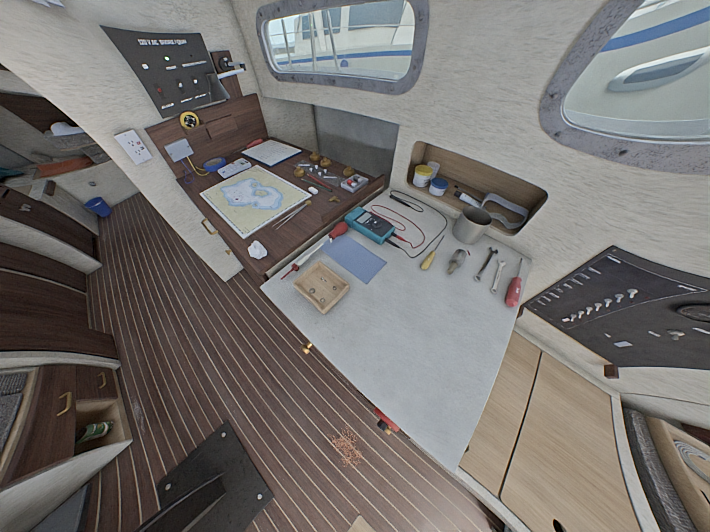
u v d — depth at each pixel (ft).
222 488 2.372
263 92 2.963
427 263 1.726
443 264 1.791
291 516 2.276
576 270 1.550
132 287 4.591
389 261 1.814
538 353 2.215
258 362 3.617
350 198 2.153
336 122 3.902
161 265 5.047
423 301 1.567
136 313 4.143
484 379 1.206
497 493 1.455
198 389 3.270
